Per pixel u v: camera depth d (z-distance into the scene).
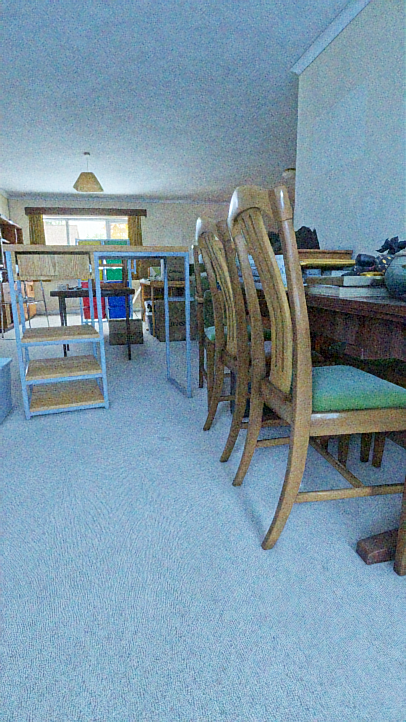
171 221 8.419
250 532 1.177
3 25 2.366
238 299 1.454
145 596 0.939
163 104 3.614
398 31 1.925
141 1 2.195
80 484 1.460
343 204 2.535
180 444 1.805
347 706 0.678
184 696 0.703
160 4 2.225
